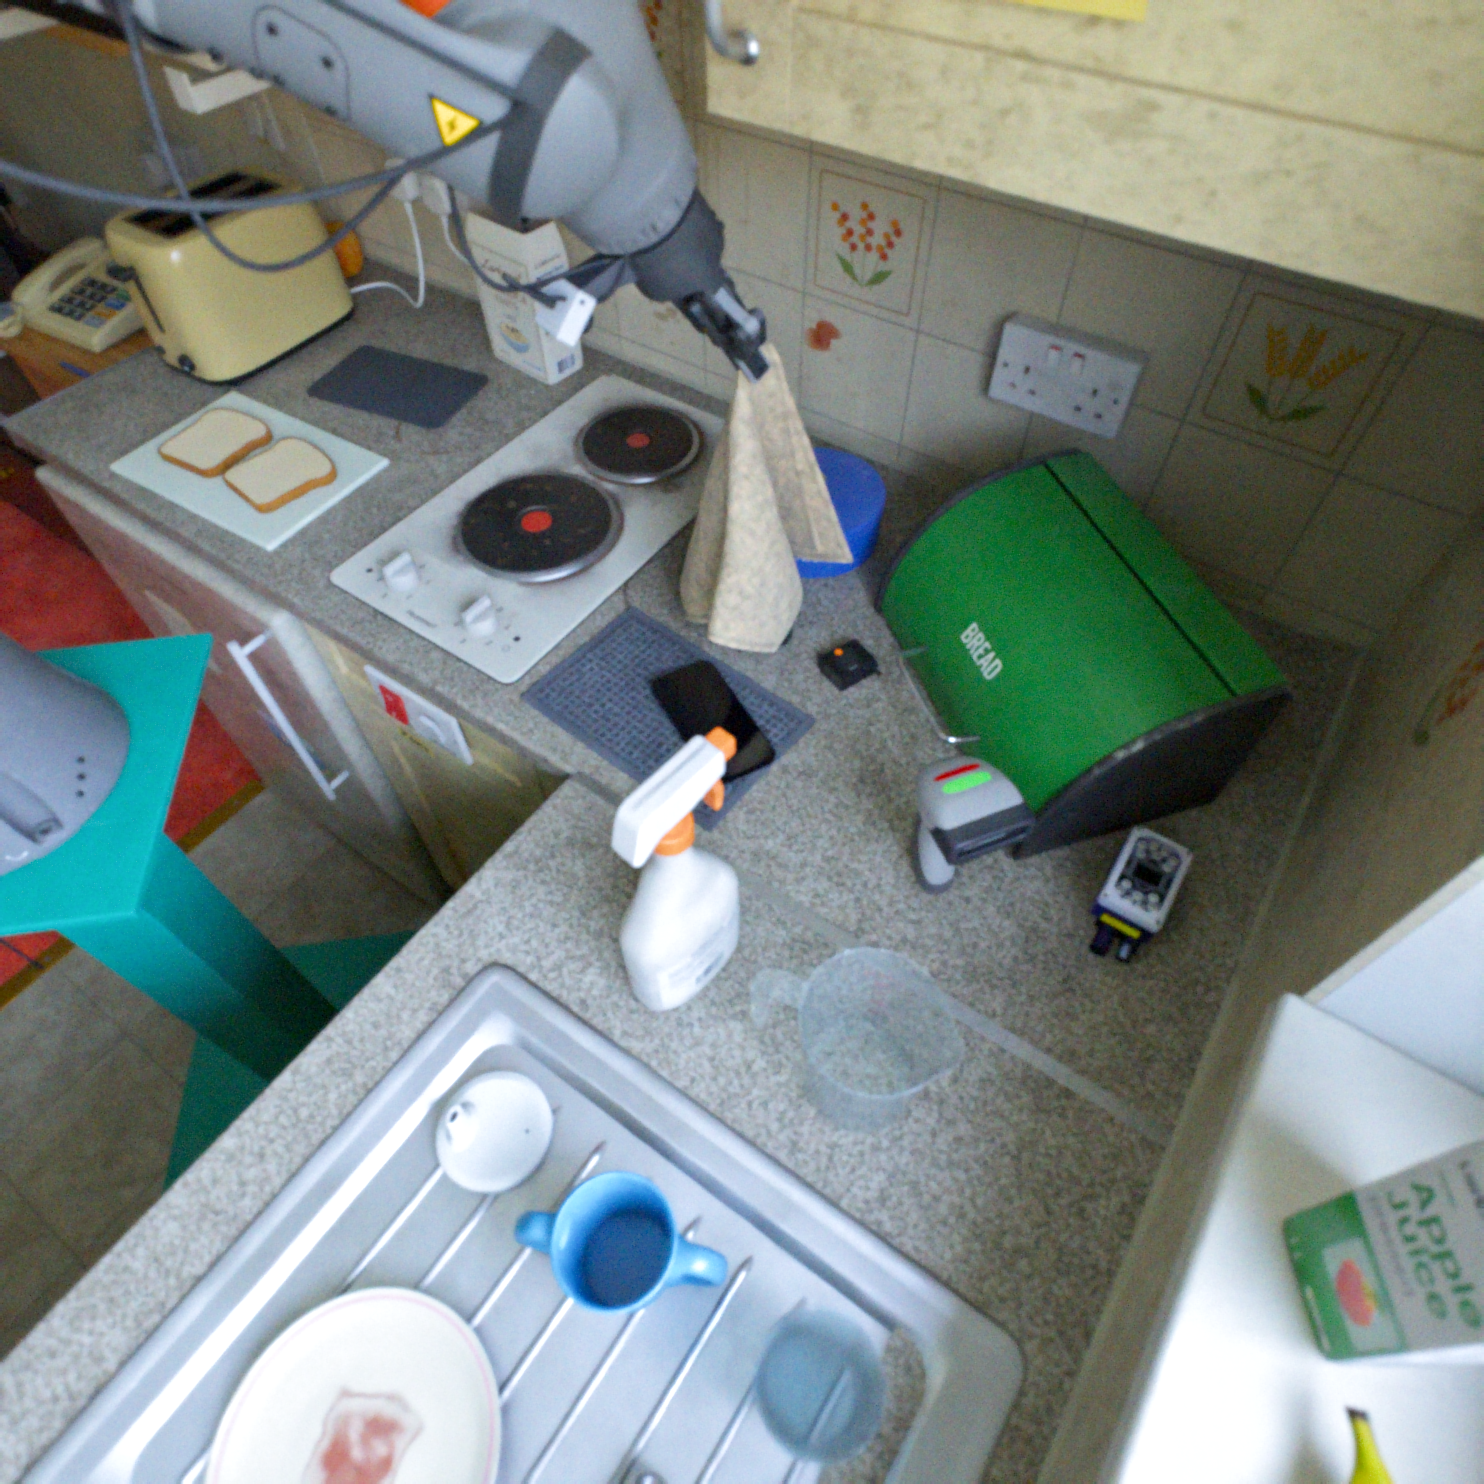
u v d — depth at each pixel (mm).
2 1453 589
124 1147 1524
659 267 644
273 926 1761
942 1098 718
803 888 828
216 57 482
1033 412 1030
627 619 1025
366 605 1045
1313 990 584
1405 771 637
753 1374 615
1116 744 756
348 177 1433
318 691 1218
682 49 983
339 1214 674
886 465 1194
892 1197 676
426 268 1472
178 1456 591
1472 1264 374
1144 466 997
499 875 837
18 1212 1466
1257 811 874
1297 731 931
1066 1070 729
